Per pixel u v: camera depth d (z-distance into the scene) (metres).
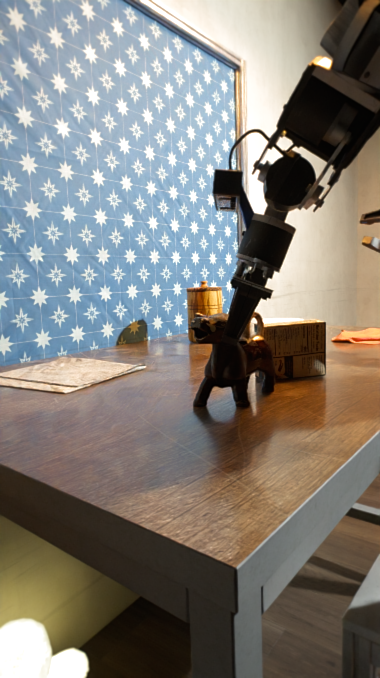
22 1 0.909
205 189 1.417
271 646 1.166
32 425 0.520
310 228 2.279
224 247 1.516
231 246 1.549
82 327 1.069
